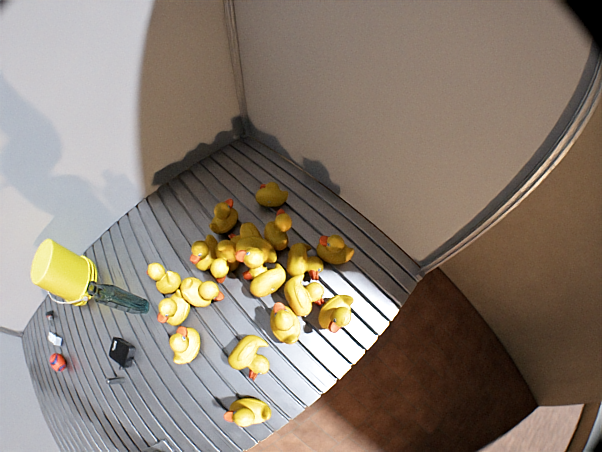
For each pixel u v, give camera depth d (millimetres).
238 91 592
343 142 469
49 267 319
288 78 434
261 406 344
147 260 552
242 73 533
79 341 406
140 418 328
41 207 329
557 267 418
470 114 194
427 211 397
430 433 751
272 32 337
